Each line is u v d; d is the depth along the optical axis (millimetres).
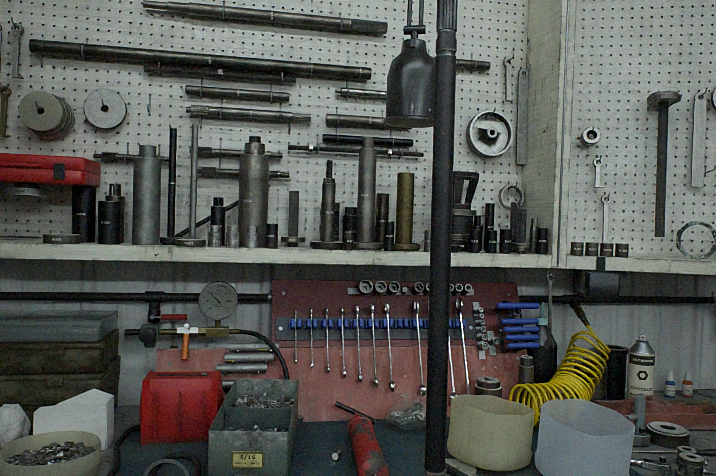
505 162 1679
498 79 1667
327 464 1175
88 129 1460
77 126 1455
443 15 599
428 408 613
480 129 1638
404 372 1513
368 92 1567
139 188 1351
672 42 1586
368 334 1526
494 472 1163
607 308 1804
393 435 1348
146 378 1254
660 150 1536
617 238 1622
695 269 1456
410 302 1584
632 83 1607
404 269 1671
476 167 1663
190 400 1256
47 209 1447
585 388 1495
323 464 1175
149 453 1202
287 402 1318
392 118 1151
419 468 1170
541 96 1588
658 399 1586
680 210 1590
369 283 1533
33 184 1311
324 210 1442
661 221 1529
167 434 1254
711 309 1877
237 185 1535
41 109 1358
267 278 1591
